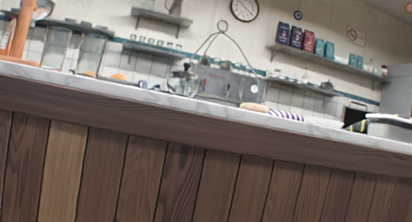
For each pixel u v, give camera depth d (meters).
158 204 0.866
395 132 1.088
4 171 0.776
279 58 3.581
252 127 0.918
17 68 0.794
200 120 0.885
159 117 0.861
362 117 3.627
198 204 0.891
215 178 0.901
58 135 0.808
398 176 1.052
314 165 0.969
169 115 0.867
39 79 0.808
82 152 0.822
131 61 3.227
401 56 4.013
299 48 3.405
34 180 0.792
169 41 3.310
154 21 3.275
